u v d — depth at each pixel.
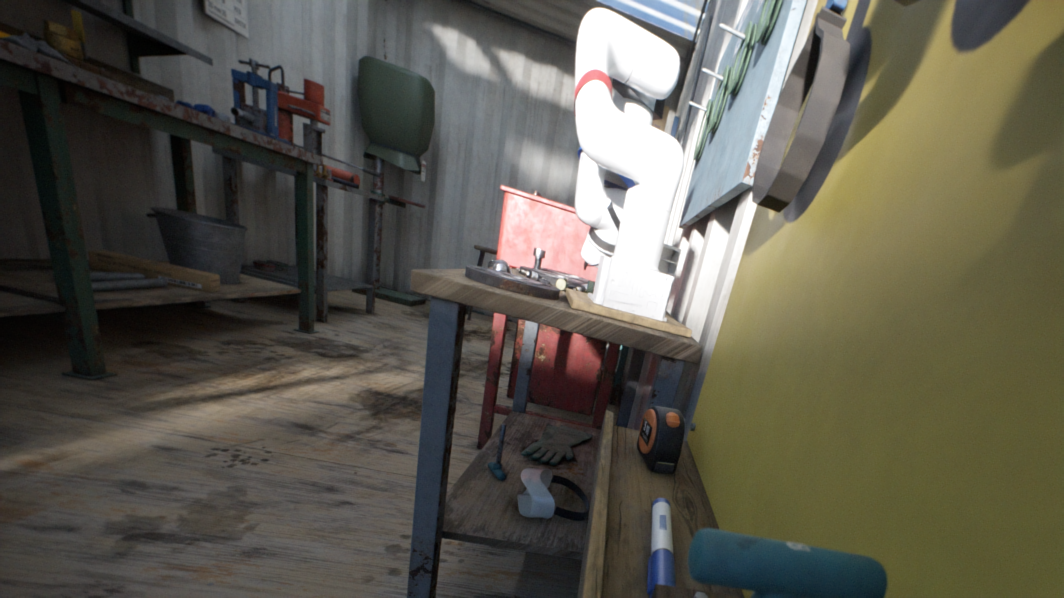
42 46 1.228
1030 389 0.151
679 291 1.256
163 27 2.074
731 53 1.070
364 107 3.409
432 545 0.825
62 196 1.321
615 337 0.705
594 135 0.680
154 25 2.047
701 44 2.598
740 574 0.151
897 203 0.252
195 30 2.227
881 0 0.327
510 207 1.483
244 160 2.426
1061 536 0.132
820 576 0.157
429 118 3.557
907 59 0.274
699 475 0.547
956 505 0.170
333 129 3.336
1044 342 0.150
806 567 0.156
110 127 1.963
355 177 2.922
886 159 0.273
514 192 1.465
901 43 0.286
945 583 0.168
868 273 0.266
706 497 0.494
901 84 0.275
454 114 3.900
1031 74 0.179
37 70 1.182
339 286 2.903
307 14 2.878
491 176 4.119
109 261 1.817
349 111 3.415
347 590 0.994
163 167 2.216
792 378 0.339
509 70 3.840
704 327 0.814
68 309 1.419
